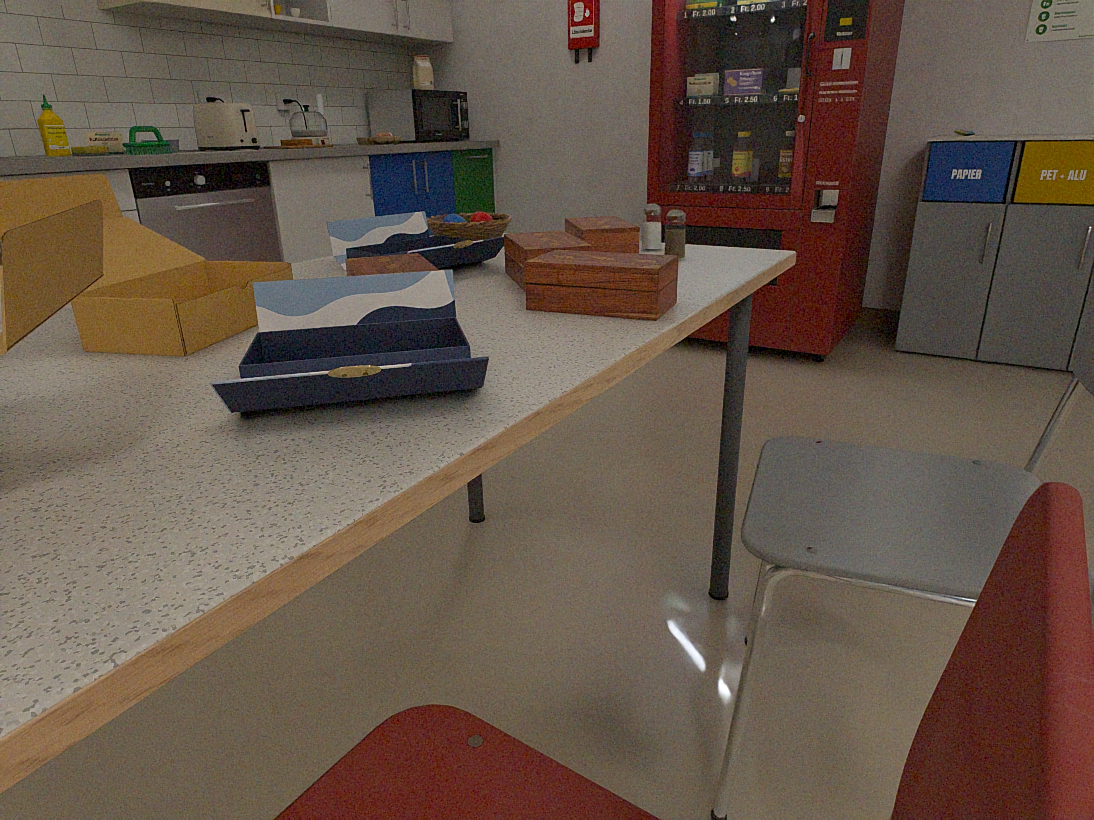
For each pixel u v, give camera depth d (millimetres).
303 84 3770
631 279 866
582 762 1154
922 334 3080
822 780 1112
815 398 2657
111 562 400
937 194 2890
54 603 366
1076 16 2792
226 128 3000
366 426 578
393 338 743
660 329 835
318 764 1162
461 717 649
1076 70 2846
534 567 1672
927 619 1465
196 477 498
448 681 1331
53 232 431
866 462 1117
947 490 1026
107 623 350
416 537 1808
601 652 1395
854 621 1465
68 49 2819
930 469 1089
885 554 878
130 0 2770
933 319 3039
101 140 2777
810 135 2719
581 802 564
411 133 4006
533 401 623
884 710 1242
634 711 1252
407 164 3728
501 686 1316
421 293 779
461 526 1853
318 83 3850
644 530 1814
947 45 3038
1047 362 2871
